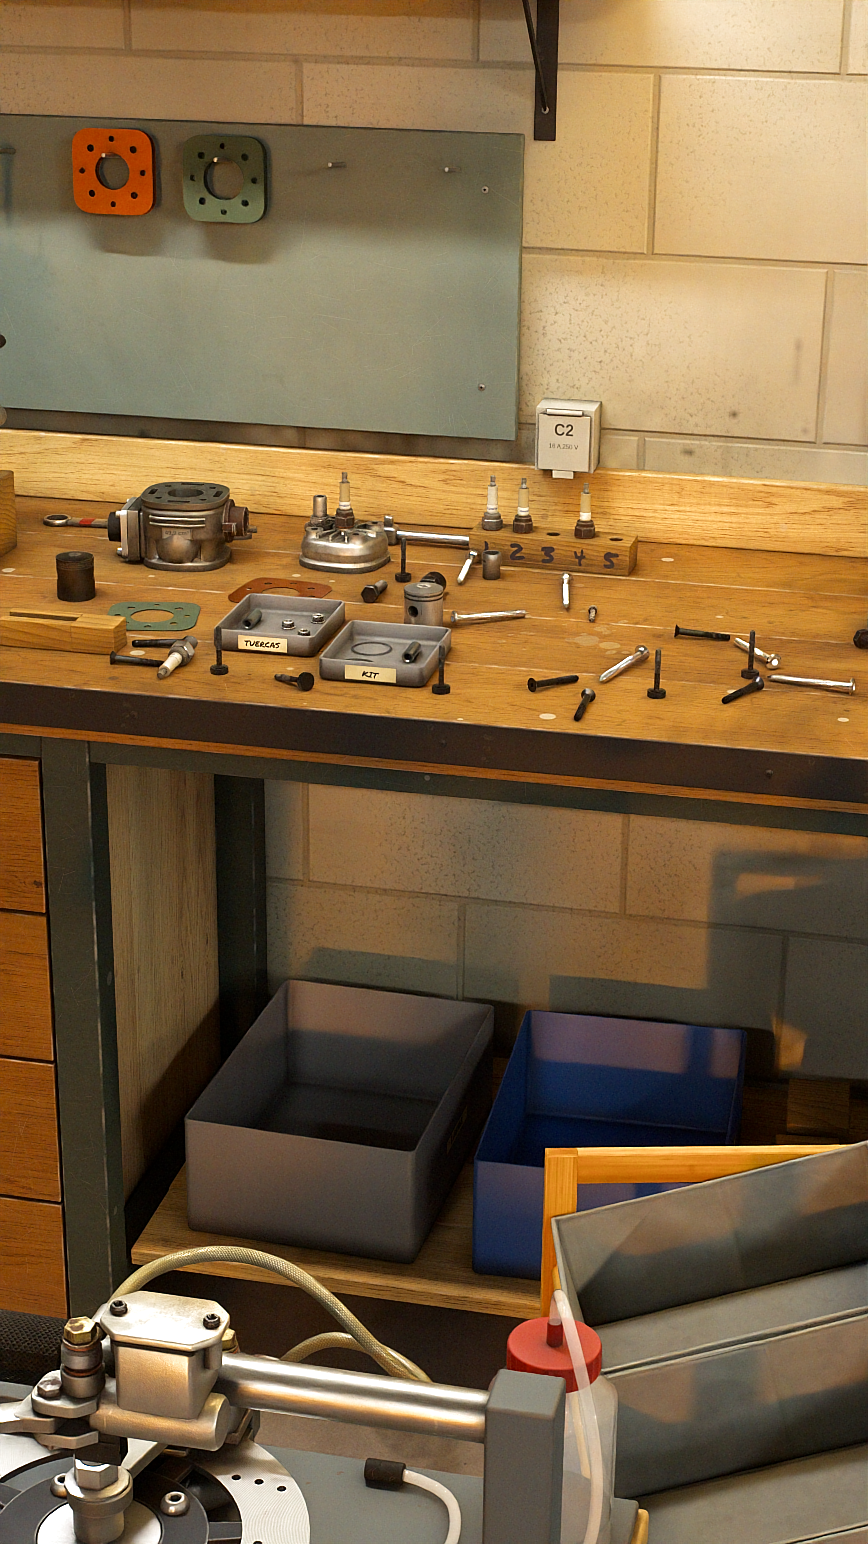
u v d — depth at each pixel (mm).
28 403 2955
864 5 2613
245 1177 2705
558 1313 1998
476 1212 2648
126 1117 2826
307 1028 3037
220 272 2844
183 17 2779
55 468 2988
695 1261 2051
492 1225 2649
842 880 2972
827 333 2745
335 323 2835
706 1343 2007
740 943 3031
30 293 2905
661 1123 2971
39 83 2843
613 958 3077
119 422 2970
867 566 2778
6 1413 1060
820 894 2985
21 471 2999
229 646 2478
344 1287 2671
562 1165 2022
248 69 2784
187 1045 3031
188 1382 1037
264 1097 2976
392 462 2890
